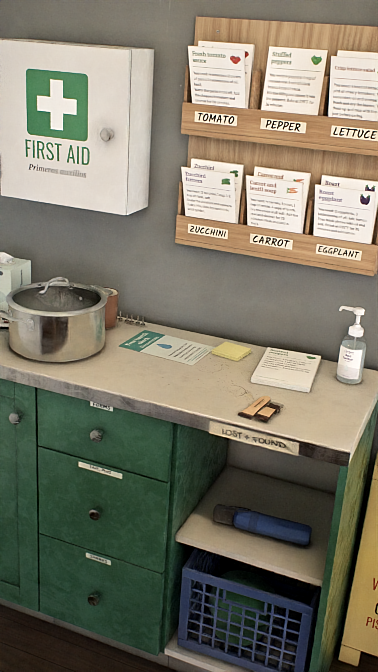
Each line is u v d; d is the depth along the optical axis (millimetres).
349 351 1831
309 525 1963
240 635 1923
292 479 2141
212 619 2081
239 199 1948
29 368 1840
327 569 1729
